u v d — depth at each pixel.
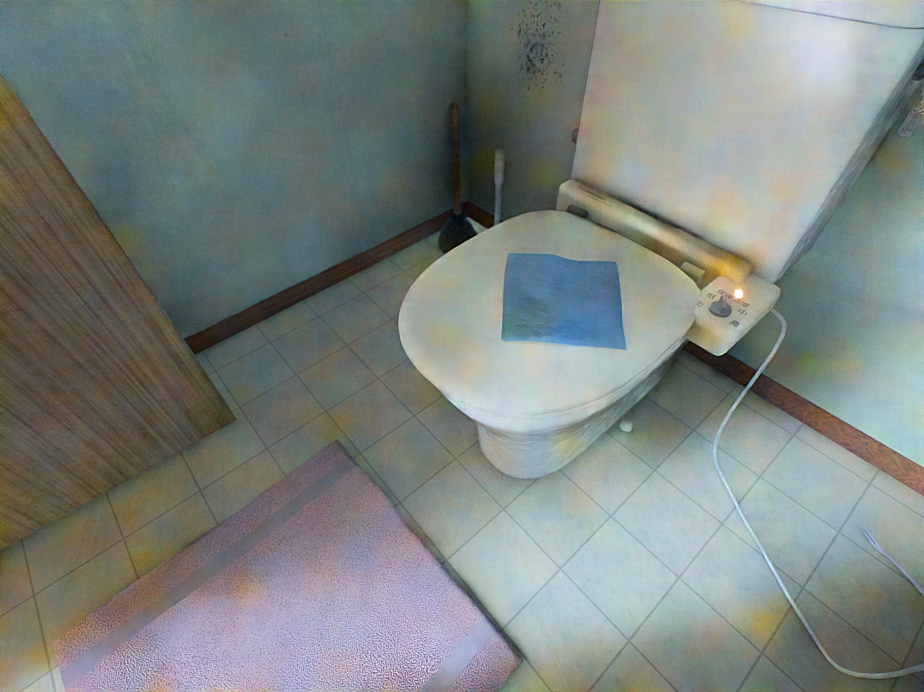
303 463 1.024
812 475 0.990
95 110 0.857
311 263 1.346
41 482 0.887
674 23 0.683
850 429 0.998
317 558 0.895
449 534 0.924
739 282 0.744
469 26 1.244
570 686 0.760
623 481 0.990
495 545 0.908
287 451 1.057
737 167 0.714
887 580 0.854
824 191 0.660
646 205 0.864
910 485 0.963
